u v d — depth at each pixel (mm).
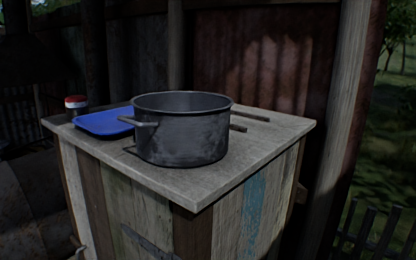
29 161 1115
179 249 451
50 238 1015
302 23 826
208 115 425
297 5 820
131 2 1245
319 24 795
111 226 616
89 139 565
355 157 822
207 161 454
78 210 751
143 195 474
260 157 504
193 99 588
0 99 2306
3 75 1414
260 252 738
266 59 934
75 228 838
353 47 677
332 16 752
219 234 492
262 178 597
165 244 472
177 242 449
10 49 1515
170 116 410
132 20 1352
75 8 1739
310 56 834
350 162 844
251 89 1020
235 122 725
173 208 428
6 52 1489
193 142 429
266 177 621
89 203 671
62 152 709
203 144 438
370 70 735
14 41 1558
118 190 536
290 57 882
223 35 1037
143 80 1419
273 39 907
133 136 592
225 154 496
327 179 824
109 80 1657
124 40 1436
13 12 1547
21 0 1567
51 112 2501
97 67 1264
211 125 434
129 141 562
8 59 1478
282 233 890
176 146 427
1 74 1408
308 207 906
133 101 470
